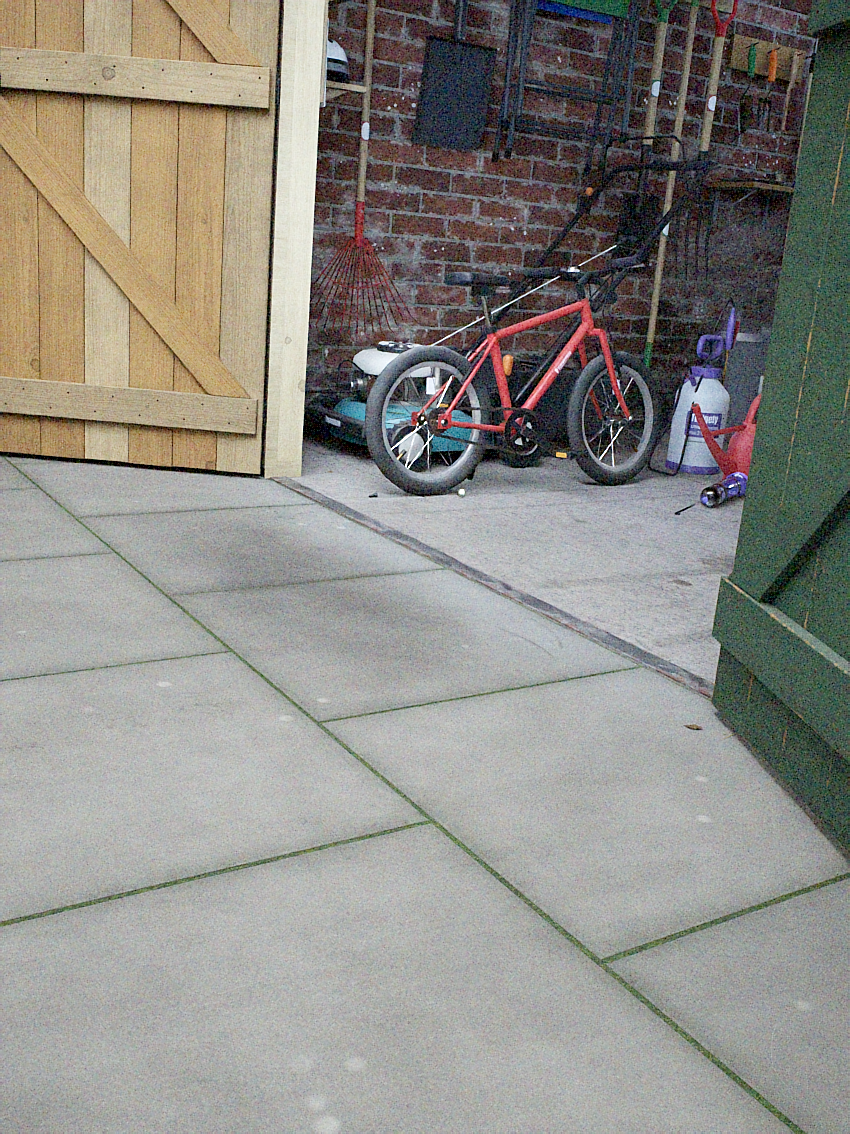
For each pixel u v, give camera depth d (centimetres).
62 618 187.9
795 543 141.1
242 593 208.8
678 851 129.4
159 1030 93.7
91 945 103.9
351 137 358.6
